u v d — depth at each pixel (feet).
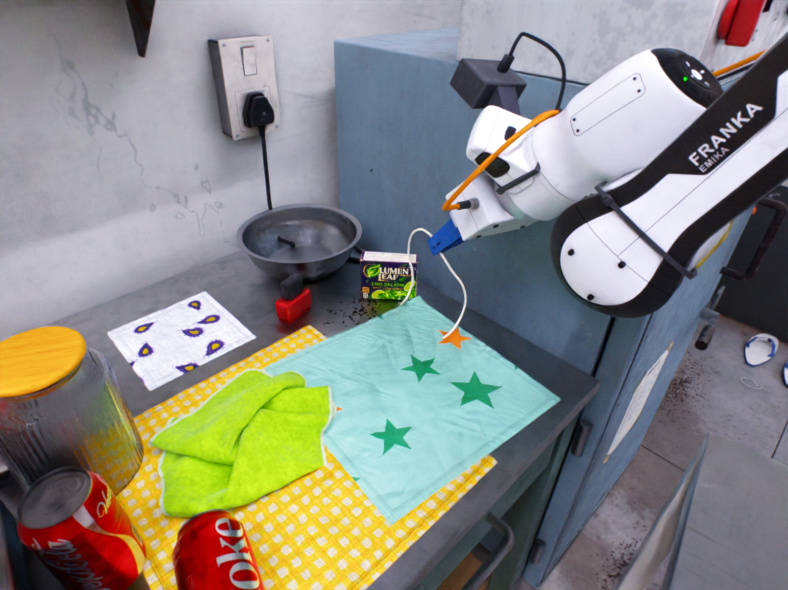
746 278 2.996
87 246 2.428
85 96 2.156
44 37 1.971
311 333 2.316
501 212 1.676
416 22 3.313
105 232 2.461
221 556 1.248
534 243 2.269
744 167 0.923
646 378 2.736
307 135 3.081
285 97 2.859
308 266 2.496
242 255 2.914
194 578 1.211
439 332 2.334
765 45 2.065
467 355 2.202
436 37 2.867
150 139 2.427
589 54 1.774
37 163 2.134
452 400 1.976
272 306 2.496
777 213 2.758
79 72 2.104
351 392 2.001
